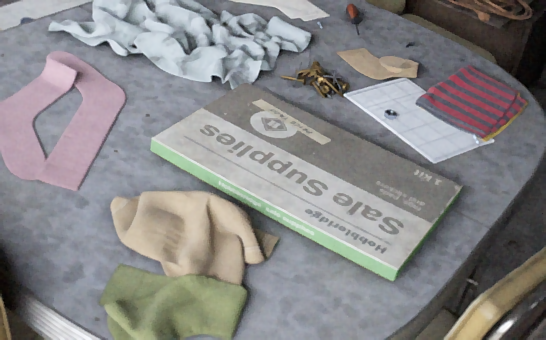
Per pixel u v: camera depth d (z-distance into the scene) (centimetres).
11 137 125.2
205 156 127.9
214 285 104.7
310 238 118.4
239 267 108.8
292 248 116.5
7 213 109.4
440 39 194.1
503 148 153.8
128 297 100.3
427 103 160.5
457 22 334.3
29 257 102.7
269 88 157.4
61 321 94.8
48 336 97.0
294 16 188.8
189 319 98.9
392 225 121.1
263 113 143.1
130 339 93.8
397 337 104.4
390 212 124.0
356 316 105.9
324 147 137.1
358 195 126.6
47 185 117.2
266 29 178.5
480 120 159.3
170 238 110.3
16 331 125.2
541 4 328.5
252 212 122.3
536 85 359.3
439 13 337.7
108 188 120.0
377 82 168.4
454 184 134.3
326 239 116.9
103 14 159.8
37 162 121.1
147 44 156.2
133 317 96.0
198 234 110.3
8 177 116.6
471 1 305.3
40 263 102.2
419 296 111.8
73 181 119.1
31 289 97.5
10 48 150.2
